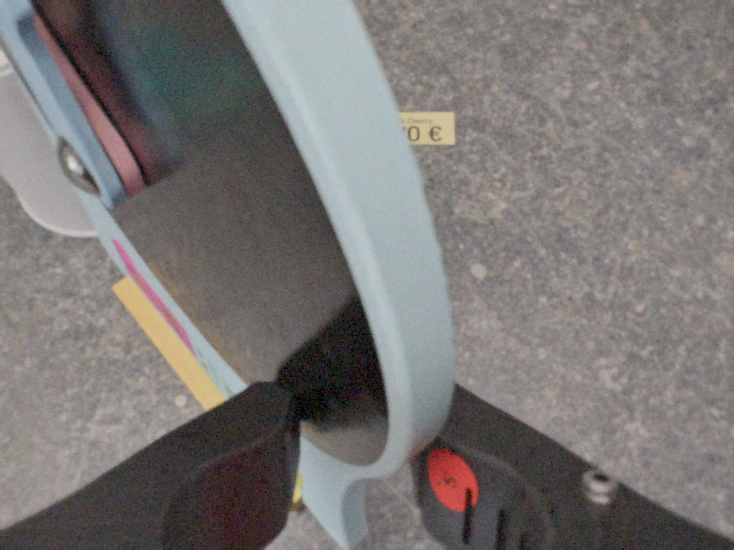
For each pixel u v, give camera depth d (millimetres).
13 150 222
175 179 94
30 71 95
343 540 192
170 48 63
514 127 282
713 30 296
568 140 278
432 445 106
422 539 220
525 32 302
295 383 111
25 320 259
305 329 85
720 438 227
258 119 56
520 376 239
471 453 100
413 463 120
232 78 56
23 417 244
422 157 279
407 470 229
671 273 252
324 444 124
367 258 57
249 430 106
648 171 270
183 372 225
